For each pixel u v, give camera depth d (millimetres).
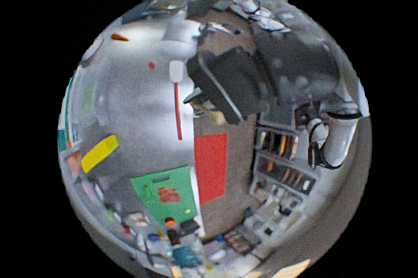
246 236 3193
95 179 189
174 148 415
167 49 264
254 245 2554
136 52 192
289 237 1568
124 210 297
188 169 465
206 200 1933
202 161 1622
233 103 114
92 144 179
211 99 115
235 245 2529
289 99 68
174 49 280
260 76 69
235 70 77
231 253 2312
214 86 97
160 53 256
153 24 145
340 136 60
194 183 521
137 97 275
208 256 1857
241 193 2685
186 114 407
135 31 115
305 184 1177
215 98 112
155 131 352
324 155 127
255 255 1926
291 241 1408
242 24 1188
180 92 366
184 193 485
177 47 282
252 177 2759
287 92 61
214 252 2067
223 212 2494
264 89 78
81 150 126
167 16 199
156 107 330
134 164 324
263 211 4064
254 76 72
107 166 241
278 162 1715
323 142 152
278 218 3836
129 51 167
